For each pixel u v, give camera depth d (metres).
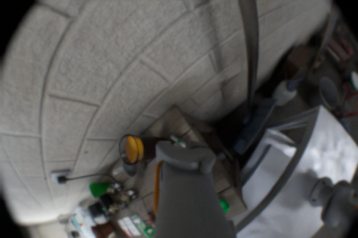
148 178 0.385
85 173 0.374
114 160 0.455
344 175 0.107
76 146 0.231
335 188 0.091
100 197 0.442
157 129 0.382
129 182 0.425
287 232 0.179
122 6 0.081
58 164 0.214
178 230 0.054
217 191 0.290
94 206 0.408
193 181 0.106
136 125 0.349
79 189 0.464
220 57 0.293
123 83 0.198
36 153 0.124
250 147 0.948
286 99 0.661
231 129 1.032
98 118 0.223
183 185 0.101
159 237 0.053
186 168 0.130
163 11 0.118
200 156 0.146
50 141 0.150
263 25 0.228
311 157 0.196
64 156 0.217
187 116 0.443
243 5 0.092
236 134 1.010
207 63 0.290
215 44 0.238
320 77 0.616
